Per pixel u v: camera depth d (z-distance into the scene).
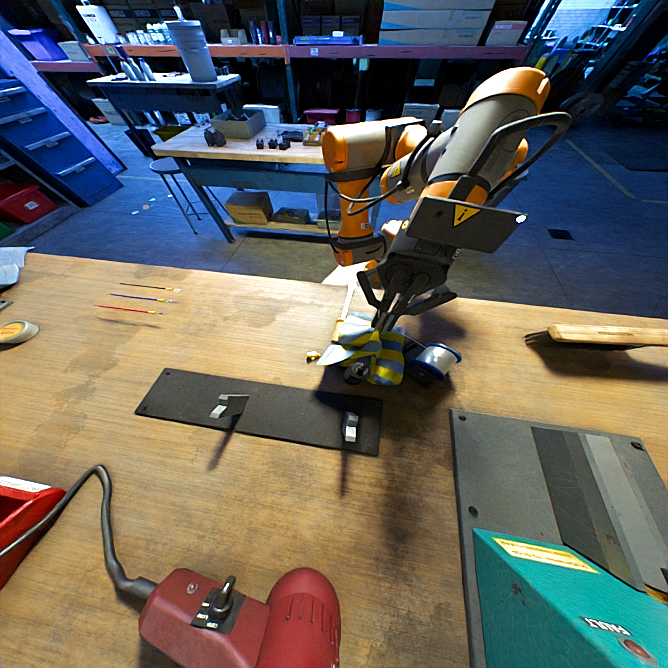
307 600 0.207
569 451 0.257
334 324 0.430
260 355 0.393
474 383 0.361
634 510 0.216
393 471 0.293
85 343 0.410
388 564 0.244
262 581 0.238
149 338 0.415
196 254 1.842
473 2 2.248
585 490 0.234
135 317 0.444
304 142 1.190
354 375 0.256
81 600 0.231
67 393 0.357
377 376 0.341
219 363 0.385
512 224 0.129
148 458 0.304
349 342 0.348
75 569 0.244
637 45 3.893
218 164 1.269
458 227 0.137
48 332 0.425
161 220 2.144
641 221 2.069
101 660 0.210
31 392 0.358
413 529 0.261
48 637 0.218
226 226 1.792
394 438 0.316
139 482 0.289
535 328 0.421
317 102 4.038
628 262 1.743
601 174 2.645
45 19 4.977
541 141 3.296
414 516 0.267
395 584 0.236
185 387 0.355
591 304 1.502
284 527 0.262
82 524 0.265
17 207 1.878
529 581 0.180
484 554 0.226
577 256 1.789
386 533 0.259
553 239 1.920
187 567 0.244
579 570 0.202
